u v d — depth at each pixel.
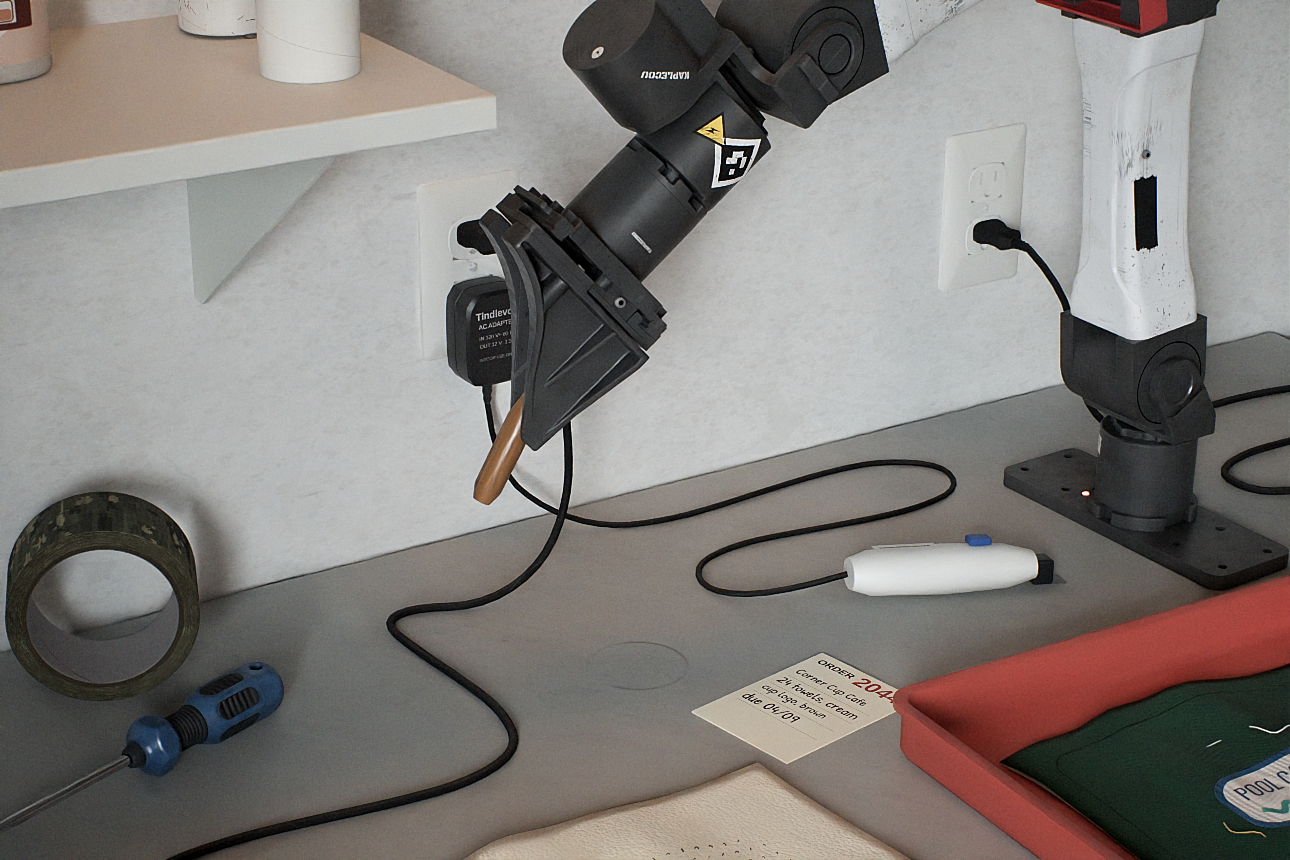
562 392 1.330
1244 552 1.569
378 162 1.491
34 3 1.246
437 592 1.533
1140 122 1.476
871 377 1.761
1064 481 1.668
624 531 1.616
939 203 1.741
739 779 1.320
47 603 1.471
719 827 1.276
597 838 1.261
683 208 1.311
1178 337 1.543
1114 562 1.578
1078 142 1.792
